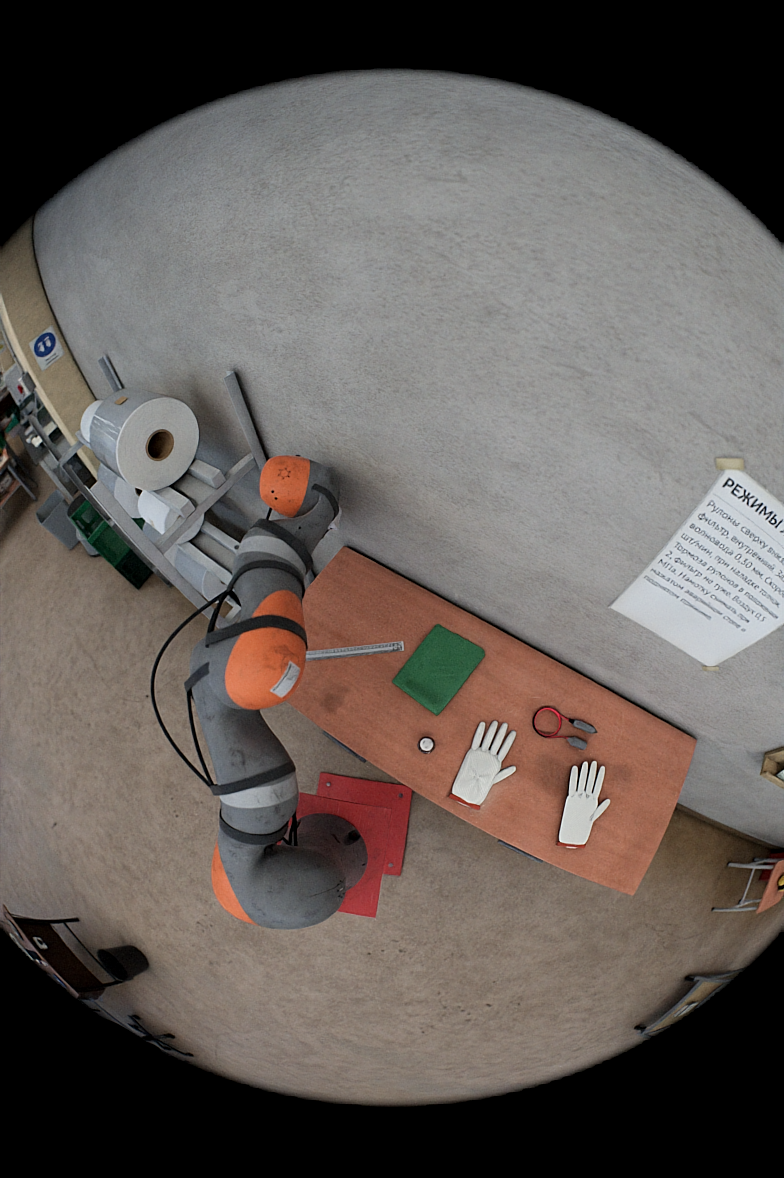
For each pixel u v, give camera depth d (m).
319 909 0.450
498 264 0.327
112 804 1.463
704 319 0.227
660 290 0.238
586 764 0.805
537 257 0.294
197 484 0.945
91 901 1.099
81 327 1.017
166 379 1.006
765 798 0.757
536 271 0.310
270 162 0.272
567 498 0.566
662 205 0.142
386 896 1.296
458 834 1.434
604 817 0.743
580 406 0.428
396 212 0.317
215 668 0.498
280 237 0.414
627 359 0.334
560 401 0.441
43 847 1.215
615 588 0.647
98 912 1.067
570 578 0.710
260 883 0.449
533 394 0.458
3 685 1.788
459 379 0.509
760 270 0.113
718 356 0.248
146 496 1.301
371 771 1.603
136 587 2.132
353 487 0.922
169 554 1.698
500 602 0.941
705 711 0.714
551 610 0.832
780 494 0.294
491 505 0.691
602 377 0.375
